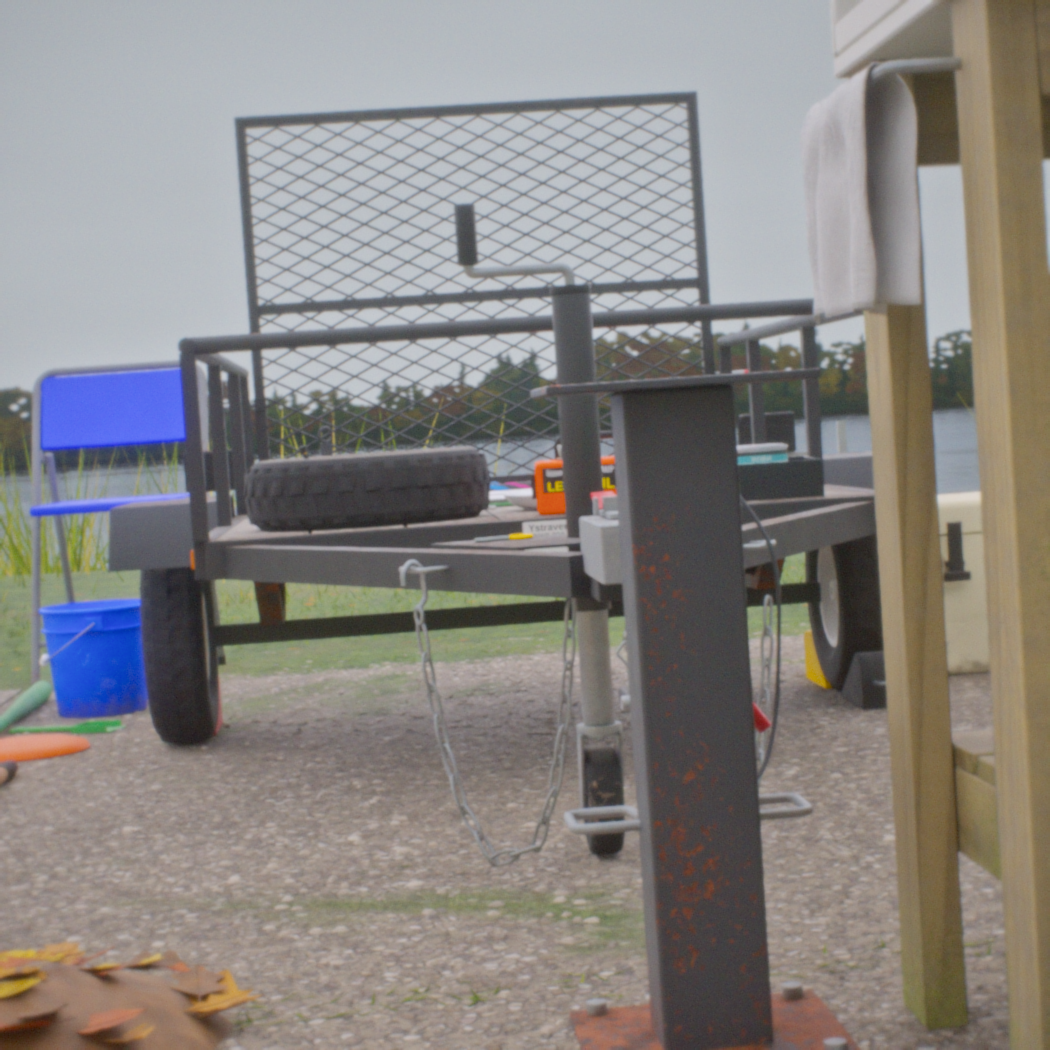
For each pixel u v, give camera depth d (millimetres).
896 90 1735
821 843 2881
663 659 1944
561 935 2473
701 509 1941
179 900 2803
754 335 4486
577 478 2832
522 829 3138
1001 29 1606
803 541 3097
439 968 2358
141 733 4483
